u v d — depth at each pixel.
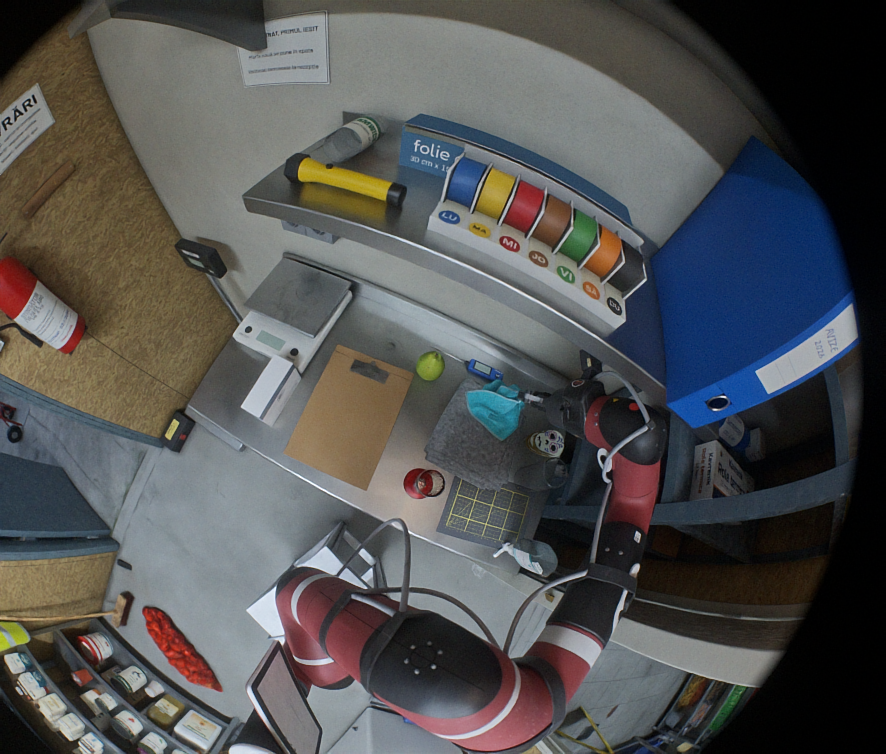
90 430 1.460
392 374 0.760
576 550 1.237
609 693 0.873
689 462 0.341
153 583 1.177
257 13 0.158
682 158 0.149
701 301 0.189
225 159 0.538
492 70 0.208
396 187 0.269
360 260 0.729
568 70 0.154
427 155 0.302
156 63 0.236
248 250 0.911
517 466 0.692
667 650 0.130
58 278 0.538
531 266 0.257
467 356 0.791
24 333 0.429
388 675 0.159
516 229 0.268
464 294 0.665
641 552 0.248
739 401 0.139
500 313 0.658
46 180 0.306
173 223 0.923
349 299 0.808
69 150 0.317
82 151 0.365
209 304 1.410
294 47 0.239
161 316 1.120
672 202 0.215
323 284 0.752
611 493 0.363
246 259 0.975
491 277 0.264
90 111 0.283
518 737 0.105
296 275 0.761
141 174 0.642
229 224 0.805
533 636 1.169
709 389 0.165
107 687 0.475
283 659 0.340
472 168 0.239
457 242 0.277
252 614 0.683
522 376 0.778
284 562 1.315
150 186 0.712
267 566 1.300
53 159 0.283
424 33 0.185
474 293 0.645
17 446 1.306
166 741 0.398
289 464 0.674
